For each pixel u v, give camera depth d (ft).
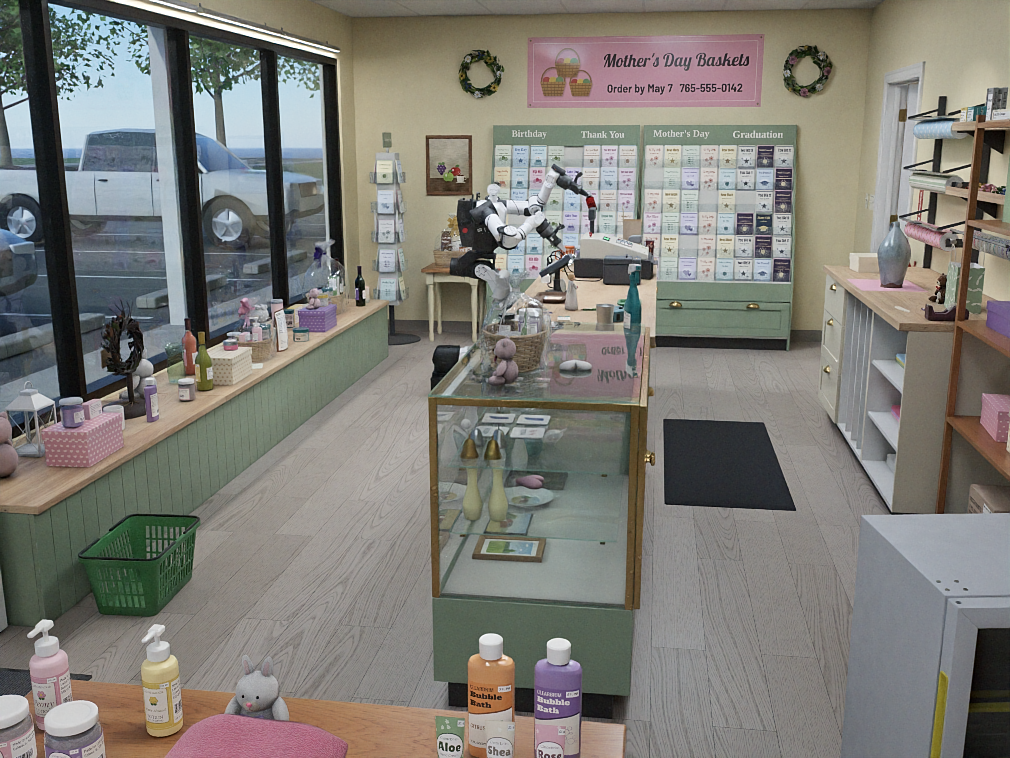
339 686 10.265
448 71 27.620
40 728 5.176
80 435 12.375
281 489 16.070
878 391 16.105
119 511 13.006
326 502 15.491
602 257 17.976
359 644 11.121
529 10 26.218
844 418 18.509
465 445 9.519
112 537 12.336
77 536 12.065
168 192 29.491
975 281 14.273
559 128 27.341
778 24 26.136
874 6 25.370
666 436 18.873
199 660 10.779
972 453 13.907
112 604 12.053
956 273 14.341
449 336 28.651
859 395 17.309
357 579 12.770
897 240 16.636
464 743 5.073
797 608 11.976
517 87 27.451
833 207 26.977
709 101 26.800
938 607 6.025
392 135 28.243
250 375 17.379
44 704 5.127
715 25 26.362
